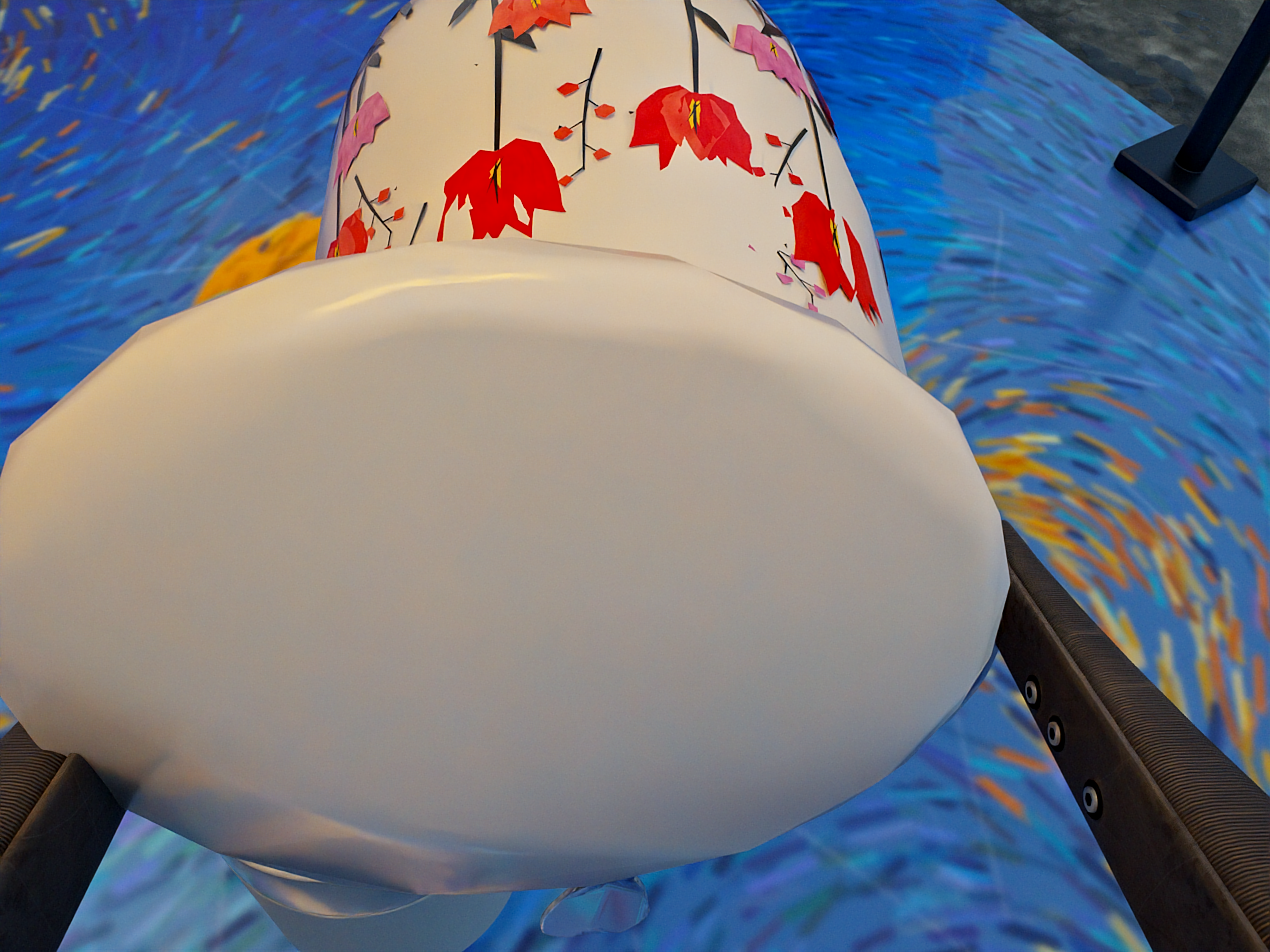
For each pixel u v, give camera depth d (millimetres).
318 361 64
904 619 87
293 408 66
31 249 539
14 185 565
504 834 106
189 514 71
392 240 130
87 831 94
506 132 130
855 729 99
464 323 63
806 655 89
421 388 65
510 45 142
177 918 359
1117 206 626
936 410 75
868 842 392
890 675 93
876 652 90
